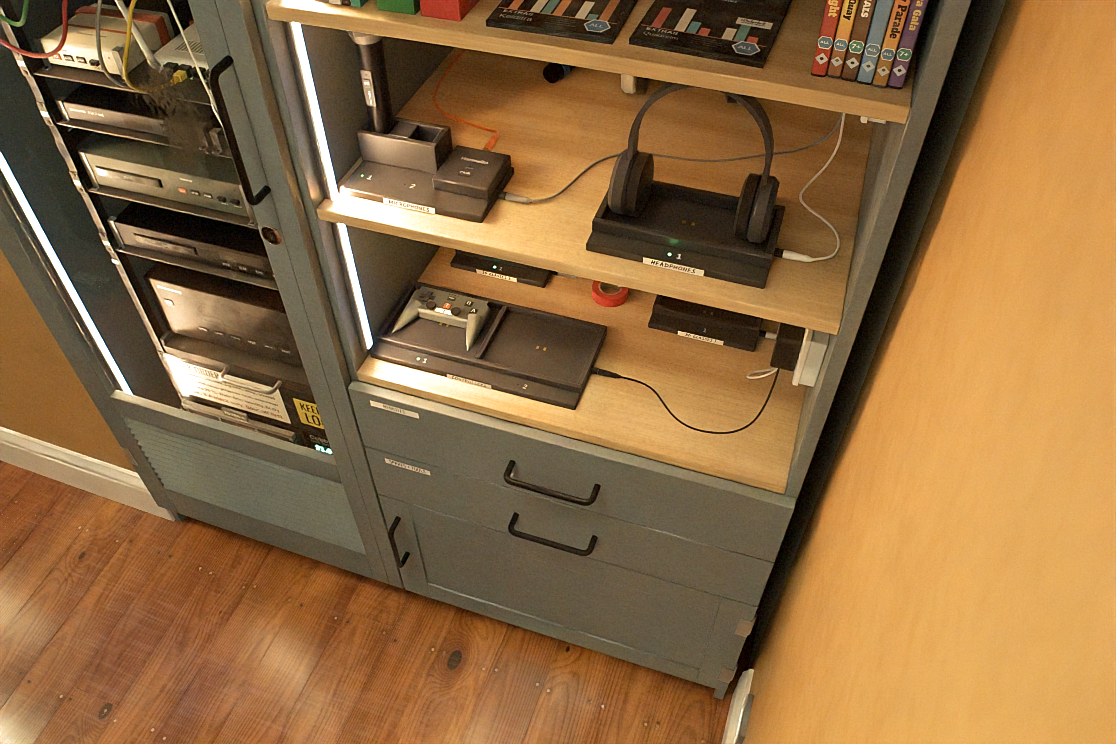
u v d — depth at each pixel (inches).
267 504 70.83
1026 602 14.33
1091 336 14.39
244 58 37.82
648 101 39.17
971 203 27.53
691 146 48.25
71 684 71.97
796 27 34.65
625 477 51.08
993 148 26.06
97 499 84.60
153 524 82.66
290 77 39.82
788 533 67.72
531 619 69.65
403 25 35.17
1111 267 14.19
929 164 39.45
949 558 19.86
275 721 69.98
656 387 53.10
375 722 69.94
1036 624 13.63
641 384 53.27
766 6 35.28
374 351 54.69
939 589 20.02
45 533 81.99
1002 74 27.20
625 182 41.09
